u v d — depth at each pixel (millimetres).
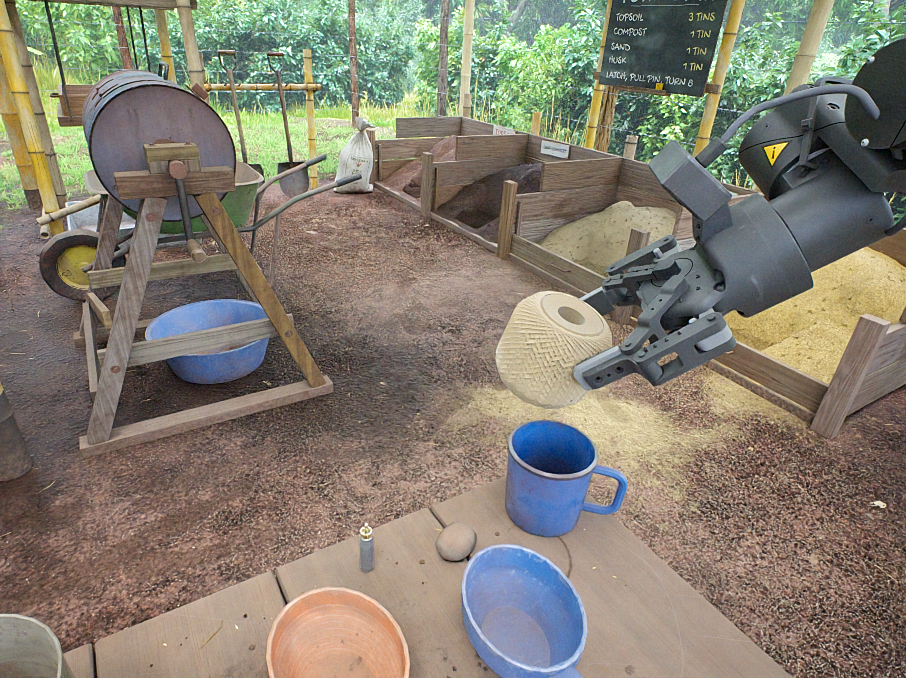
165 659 406
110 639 416
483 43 7717
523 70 6415
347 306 2784
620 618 454
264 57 8371
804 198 355
